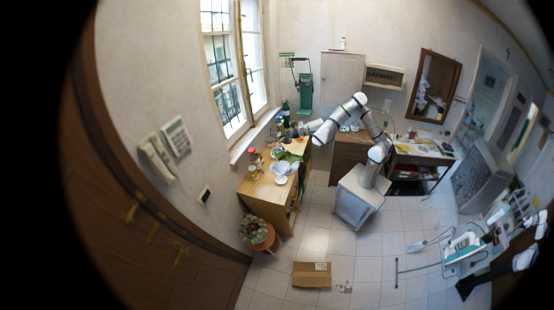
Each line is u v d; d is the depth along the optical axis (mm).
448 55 895
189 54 423
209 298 388
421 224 1310
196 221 535
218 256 631
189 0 281
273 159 1206
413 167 1508
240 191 924
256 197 897
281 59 1332
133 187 221
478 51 689
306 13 1025
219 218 727
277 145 1361
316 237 1348
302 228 1437
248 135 1095
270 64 1239
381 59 1151
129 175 212
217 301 438
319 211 1621
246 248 1020
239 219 956
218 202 734
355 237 1324
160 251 253
